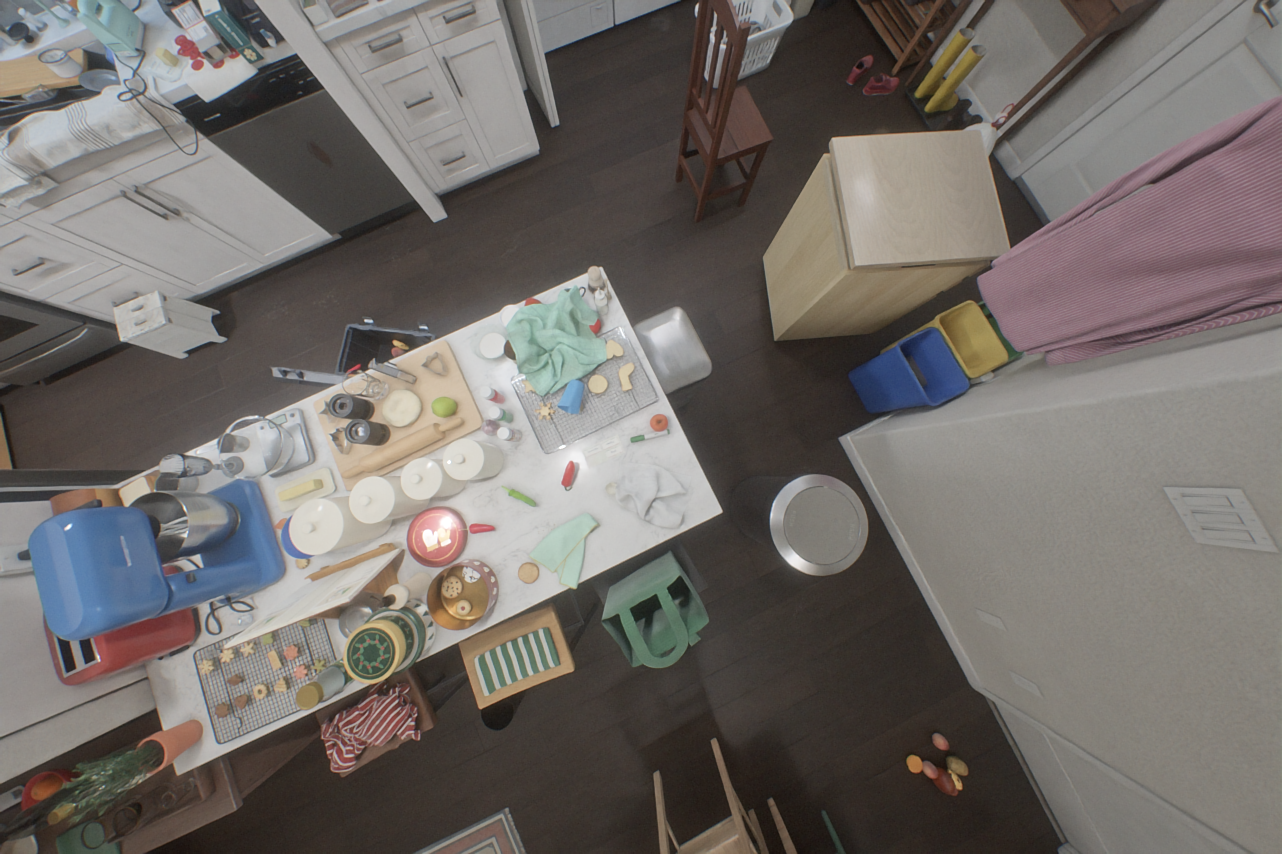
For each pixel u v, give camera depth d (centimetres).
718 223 217.5
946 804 176.3
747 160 223.2
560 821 175.2
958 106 207.1
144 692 97.4
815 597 189.4
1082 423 92.1
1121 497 90.8
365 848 173.2
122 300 183.6
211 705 98.3
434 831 174.4
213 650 100.2
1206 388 69.8
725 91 141.7
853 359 206.5
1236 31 136.3
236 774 109.1
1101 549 100.4
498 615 101.7
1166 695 99.8
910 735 180.5
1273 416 63.5
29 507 92.5
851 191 129.0
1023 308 120.0
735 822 139.3
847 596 189.5
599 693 183.0
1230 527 74.2
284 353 206.3
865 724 181.2
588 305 113.9
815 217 148.5
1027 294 116.6
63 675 81.5
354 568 97.8
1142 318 94.3
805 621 187.8
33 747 77.6
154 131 133.5
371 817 175.1
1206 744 95.1
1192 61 148.1
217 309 209.8
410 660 92.9
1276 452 64.9
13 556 84.8
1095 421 89.3
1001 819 175.3
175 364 205.3
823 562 128.4
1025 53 192.9
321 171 171.6
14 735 76.2
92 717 87.2
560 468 107.2
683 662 185.1
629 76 231.0
